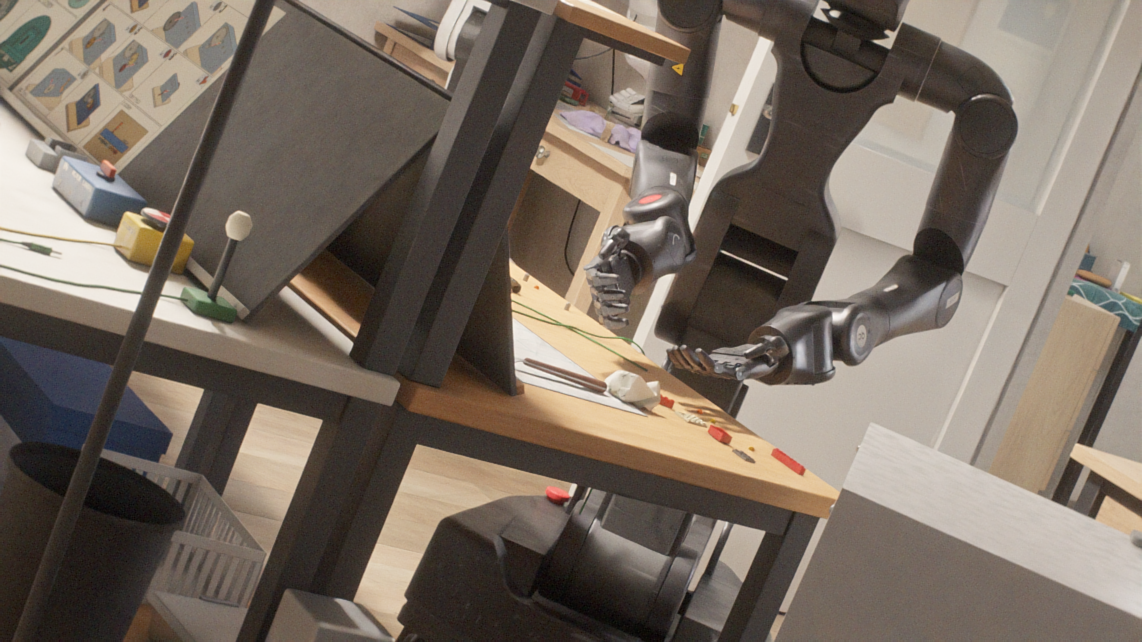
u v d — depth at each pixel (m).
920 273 3.741
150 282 2.365
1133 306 8.148
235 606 3.345
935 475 2.852
